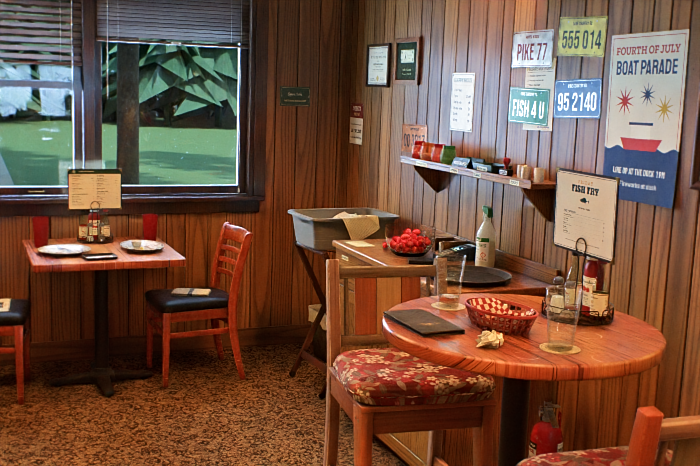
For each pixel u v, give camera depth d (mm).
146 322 5371
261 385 5175
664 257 3205
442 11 4640
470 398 2857
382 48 5294
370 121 5503
